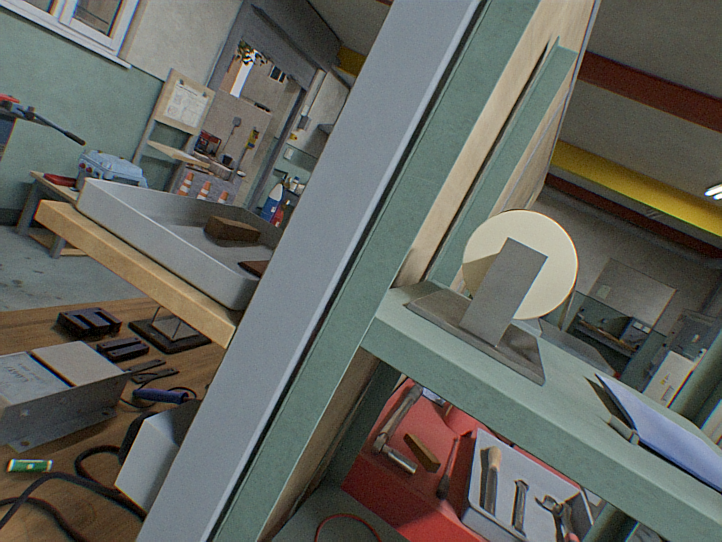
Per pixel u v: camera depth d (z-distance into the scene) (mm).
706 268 6924
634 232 6752
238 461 413
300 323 394
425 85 360
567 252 469
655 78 2834
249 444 410
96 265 3489
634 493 330
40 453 707
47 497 648
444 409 1343
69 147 3521
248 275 556
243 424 411
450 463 1040
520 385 398
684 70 2623
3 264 2896
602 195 6680
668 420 547
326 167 386
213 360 1195
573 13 792
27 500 625
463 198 756
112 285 3312
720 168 3702
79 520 639
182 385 1033
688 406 683
